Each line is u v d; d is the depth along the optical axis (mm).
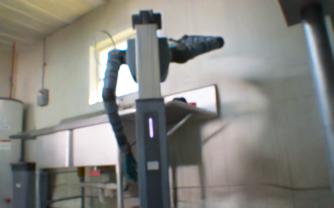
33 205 2791
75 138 1963
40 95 3364
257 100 1814
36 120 3493
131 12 2678
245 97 1866
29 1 2805
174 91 2234
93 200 2641
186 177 2059
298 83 1672
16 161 3258
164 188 1093
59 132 2094
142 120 1151
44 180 2936
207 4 2154
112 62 1344
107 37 2840
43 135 2228
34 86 3646
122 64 1429
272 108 1748
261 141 1762
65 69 3243
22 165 2805
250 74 1867
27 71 3830
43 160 2184
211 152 1964
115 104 1261
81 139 1920
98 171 1729
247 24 1928
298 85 1671
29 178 2794
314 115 1595
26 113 3680
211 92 1974
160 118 1154
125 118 1776
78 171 2326
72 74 3140
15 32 3427
